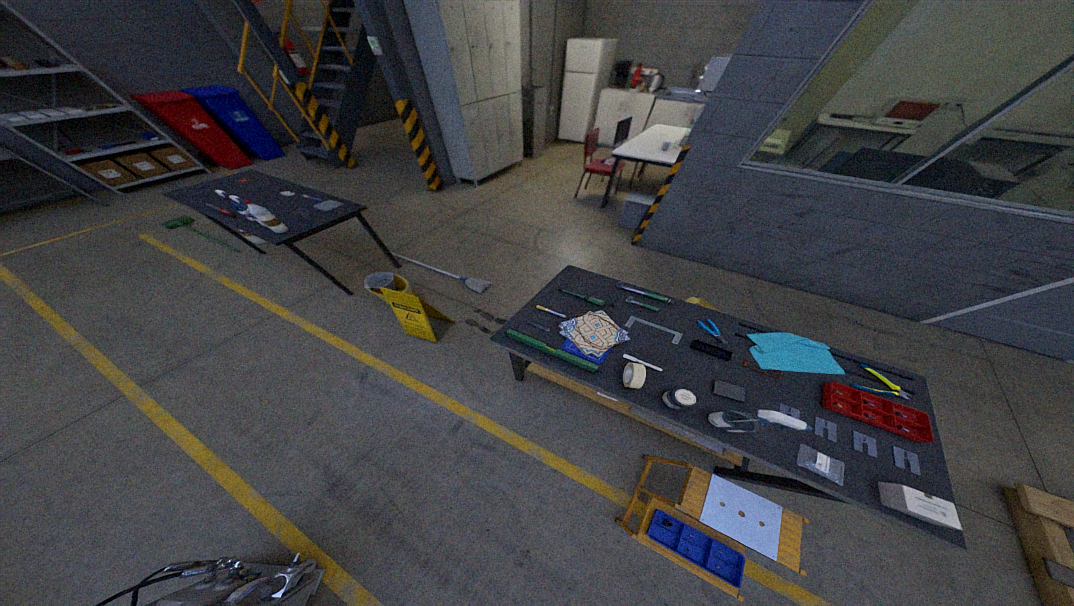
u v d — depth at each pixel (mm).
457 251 2656
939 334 2048
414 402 1643
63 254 2543
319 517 1270
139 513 1271
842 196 1681
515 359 1260
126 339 1918
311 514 1277
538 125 3884
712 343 1005
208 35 3376
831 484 710
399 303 1621
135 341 1908
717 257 2452
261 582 975
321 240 2748
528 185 3658
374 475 1386
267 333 1970
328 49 3547
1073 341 1786
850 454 758
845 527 1272
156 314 2074
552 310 1103
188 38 3280
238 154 3819
